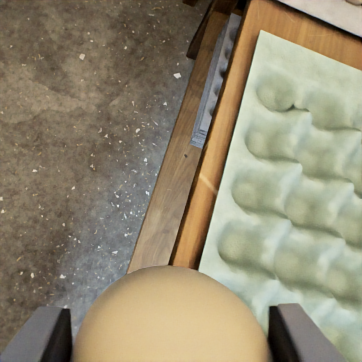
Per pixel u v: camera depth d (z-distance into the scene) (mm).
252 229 408
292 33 496
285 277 417
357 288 423
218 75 1073
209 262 385
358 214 443
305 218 437
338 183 417
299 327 103
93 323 102
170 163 1107
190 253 408
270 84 463
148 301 98
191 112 1155
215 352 90
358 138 430
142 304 98
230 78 464
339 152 442
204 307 97
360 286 421
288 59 461
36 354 94
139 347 91
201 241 413
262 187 430
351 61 505
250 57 475
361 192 456
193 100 1165
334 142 442
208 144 441
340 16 491
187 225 414
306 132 437
